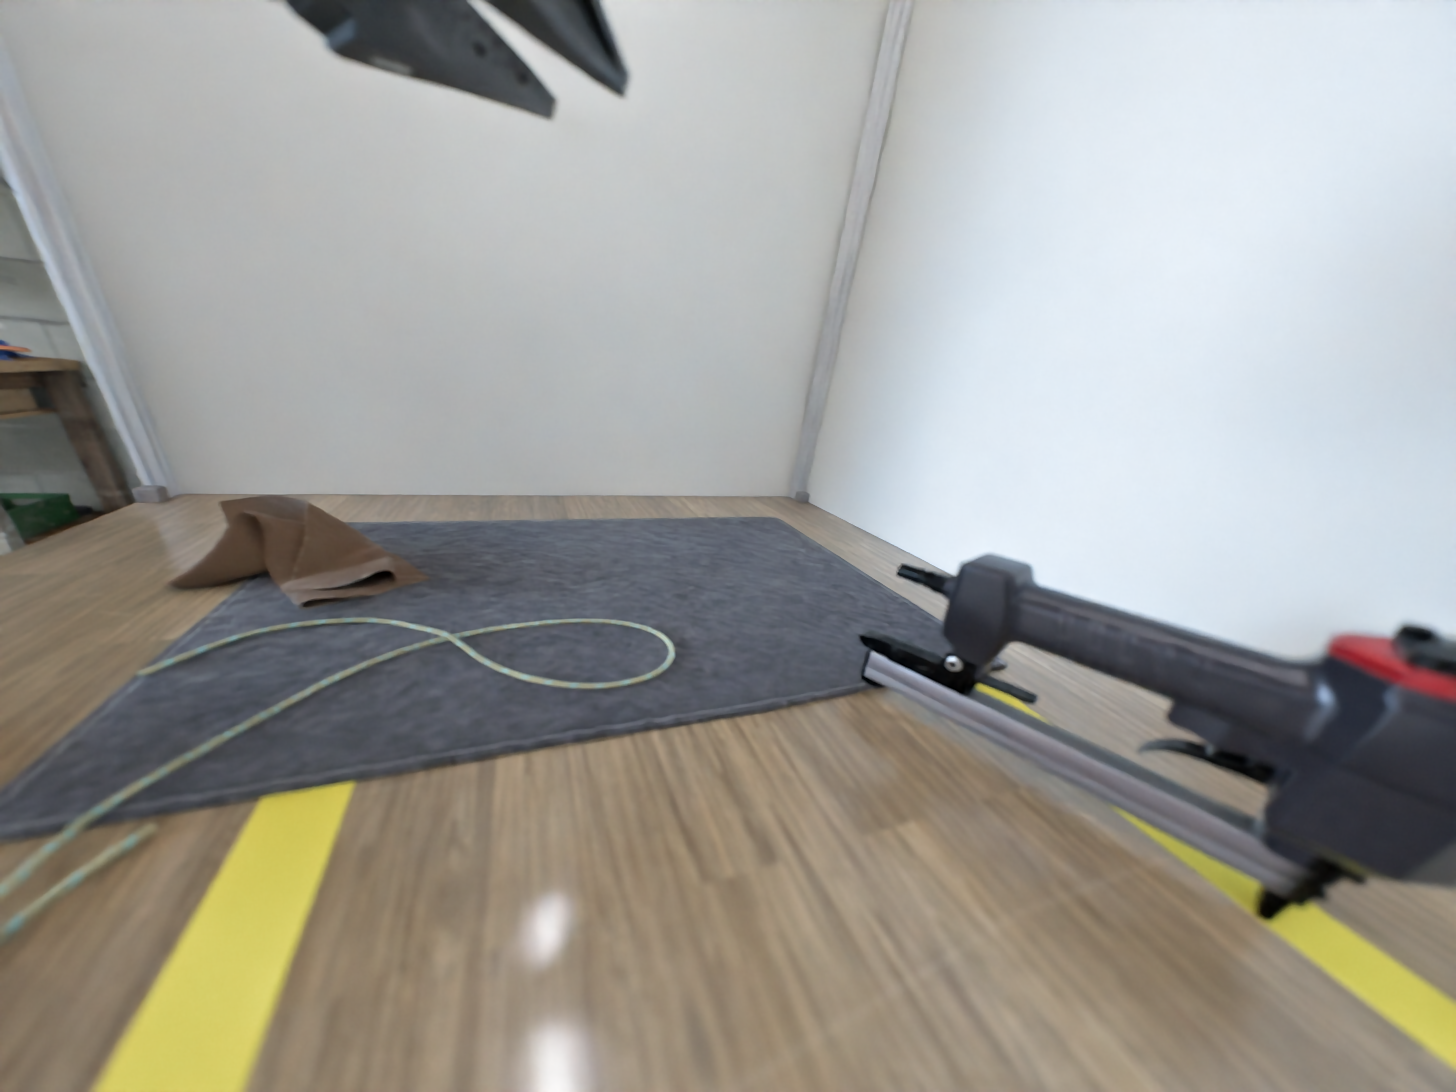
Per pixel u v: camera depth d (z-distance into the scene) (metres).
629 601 0.411
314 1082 0.132
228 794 0.206
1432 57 0.253
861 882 0.200
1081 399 0.421
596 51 0.190
